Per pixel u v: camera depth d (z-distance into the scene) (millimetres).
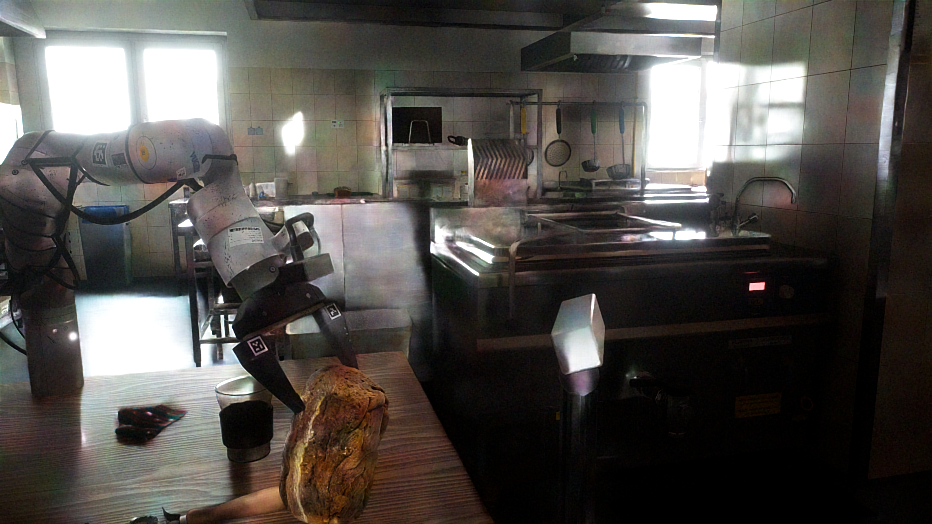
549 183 7272
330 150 6910
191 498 891
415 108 6601
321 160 6904
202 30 6441
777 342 2430
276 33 6607
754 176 2941
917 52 2218
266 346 704
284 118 6750
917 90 2245
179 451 1032
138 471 968
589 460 450
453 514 847
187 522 805
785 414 2493
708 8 3877
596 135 7590
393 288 3139
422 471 961
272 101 6697
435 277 2794
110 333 4723
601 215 2845
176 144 723
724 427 2436
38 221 961
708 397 2397
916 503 2378
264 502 827
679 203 2987
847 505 2369
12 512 860
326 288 3063
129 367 3967
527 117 7360
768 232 2869
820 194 2571
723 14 3100
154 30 6390
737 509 2354
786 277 2393
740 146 3025
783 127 2750
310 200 6067
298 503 706
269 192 6463
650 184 7210
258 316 710
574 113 7484
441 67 7050
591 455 449
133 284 6494
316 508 700
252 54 6585
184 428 1119
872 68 2312
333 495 695
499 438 2223
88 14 6191
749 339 2398
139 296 5944
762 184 2892
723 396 2412
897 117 2241
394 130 6680
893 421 2455
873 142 2322
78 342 1315
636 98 7559
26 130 6393
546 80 7344
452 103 7136
